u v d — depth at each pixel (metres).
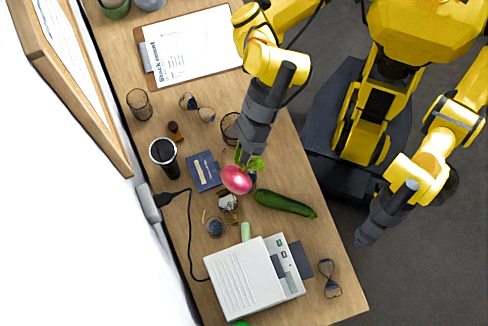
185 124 1.635
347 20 2.550
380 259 2.436
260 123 1.207
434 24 1.248
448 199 2.452
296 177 1.608
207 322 1.575
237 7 1.665
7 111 0.480
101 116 1.015
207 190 1.613
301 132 2.505
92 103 0.956
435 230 2.440
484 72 1.256
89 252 0.582
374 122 1.826
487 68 1.253
